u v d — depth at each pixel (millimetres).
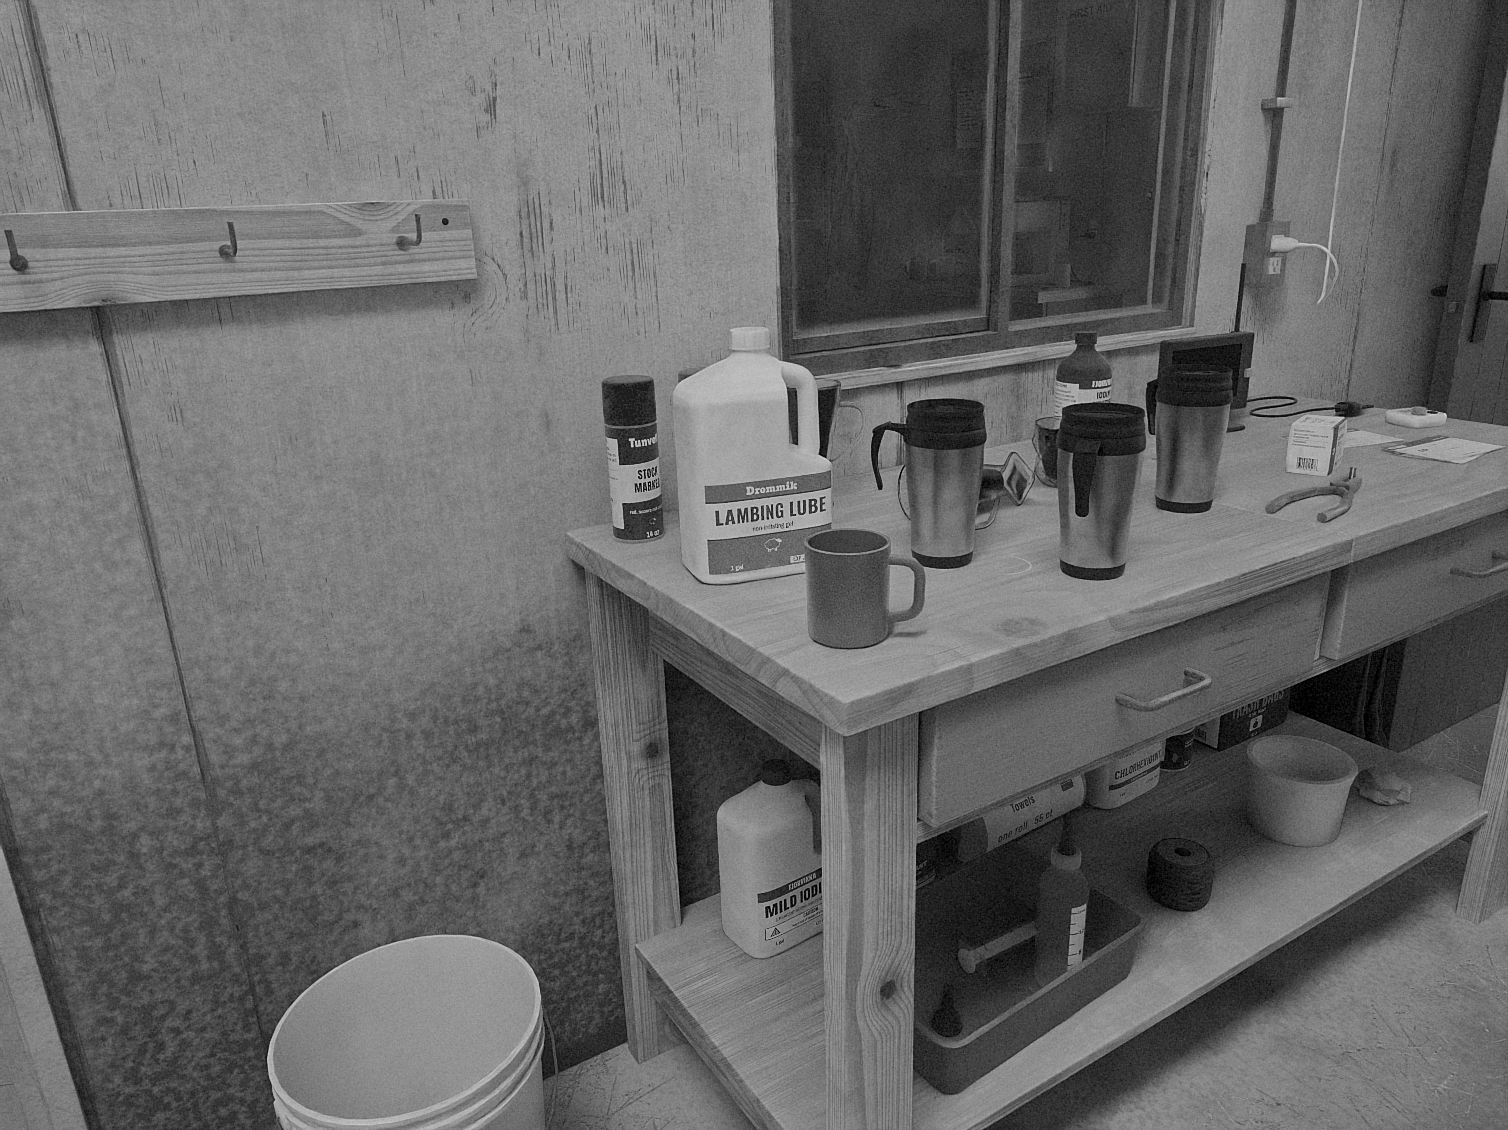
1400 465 1582
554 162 1284
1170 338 1940
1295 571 1234
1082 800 1835
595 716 1515
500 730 1442
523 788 1483
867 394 1622
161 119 1068
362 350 1225
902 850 1046
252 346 1164
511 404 1333
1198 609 1152
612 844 1556
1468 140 2299
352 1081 1374
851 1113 1110
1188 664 1190
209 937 1306
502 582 1388
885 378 1620
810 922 1578
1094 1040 1384
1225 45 1834
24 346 1057
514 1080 1196
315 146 1146
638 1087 1618
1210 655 1208
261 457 1197
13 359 1055
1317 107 2006
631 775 1511
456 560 1348
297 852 1337
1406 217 2251
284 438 1205
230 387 1163
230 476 1185
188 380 1140
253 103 1106
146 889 1252
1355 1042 1654
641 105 1323
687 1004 1471
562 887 1561
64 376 1081
